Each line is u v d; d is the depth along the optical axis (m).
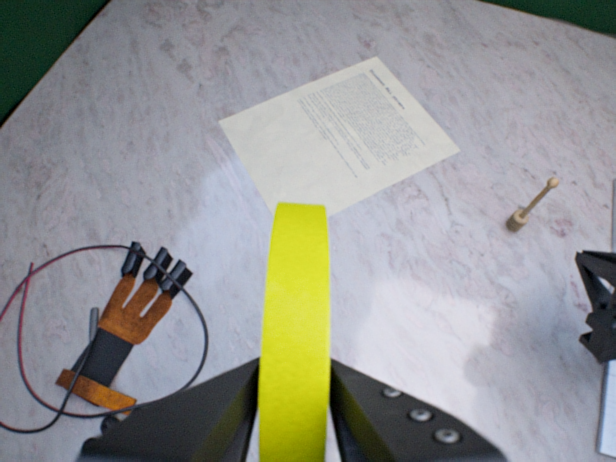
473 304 0.470
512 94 0.609
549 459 0.395
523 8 0.694
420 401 0.092
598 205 0.523
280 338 0.112
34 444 0.409
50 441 0.411
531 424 0.411
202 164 0.562
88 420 0.421
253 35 0.675
